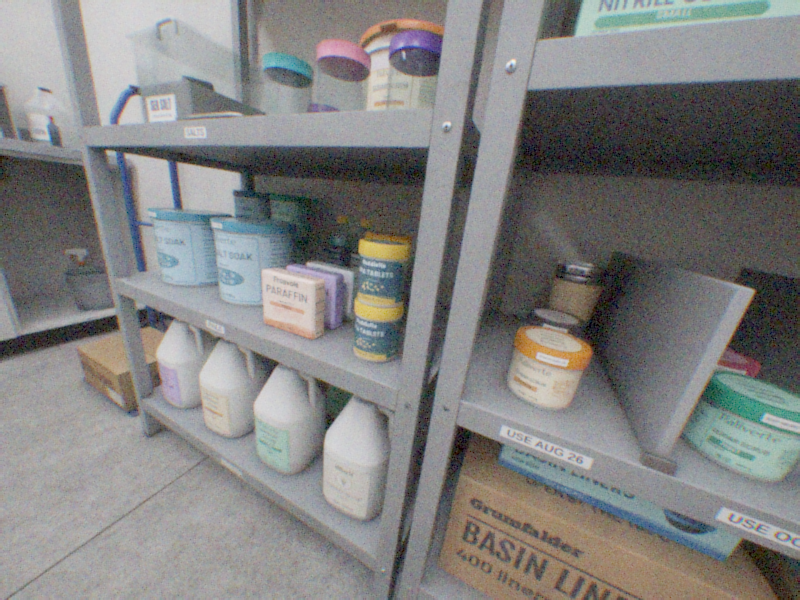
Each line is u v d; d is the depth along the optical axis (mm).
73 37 576
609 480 309
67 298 1565
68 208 1592
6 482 714
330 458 569
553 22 540
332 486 588
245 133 416
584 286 509
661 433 287
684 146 433
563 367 342
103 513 676
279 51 878
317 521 586
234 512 715
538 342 366
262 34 889
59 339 1340
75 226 1634
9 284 1460
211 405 734
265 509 731
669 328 321
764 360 432
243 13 861
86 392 1054
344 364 456
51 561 577
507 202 653
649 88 227
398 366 468
